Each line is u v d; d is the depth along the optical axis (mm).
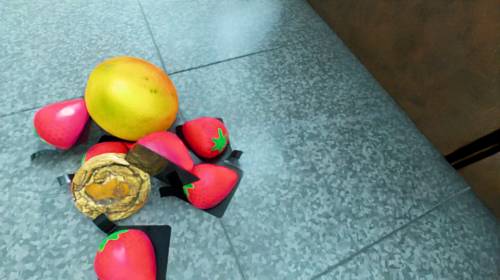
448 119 372
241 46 483
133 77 251
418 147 403
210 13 525
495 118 317
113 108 250
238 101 414
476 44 309
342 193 350
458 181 379
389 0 395
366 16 445
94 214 283
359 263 306
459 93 346
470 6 302
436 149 405
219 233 308
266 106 415
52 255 278
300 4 575
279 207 332
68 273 271
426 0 345
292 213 329
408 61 400
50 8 483
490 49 298
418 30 369
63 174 325
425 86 387
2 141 339
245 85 433
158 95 274
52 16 473
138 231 285
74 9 489
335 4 503
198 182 291
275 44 496
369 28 447
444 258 320
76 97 388
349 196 349
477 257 324
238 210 324
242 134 383
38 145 342
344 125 411
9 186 311
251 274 289
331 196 347
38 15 470
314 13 563
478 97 327
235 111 403
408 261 313
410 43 387
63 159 335
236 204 328
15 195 306
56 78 401
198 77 432
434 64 364
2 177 315
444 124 380
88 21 476
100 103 250
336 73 471
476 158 354
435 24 345
